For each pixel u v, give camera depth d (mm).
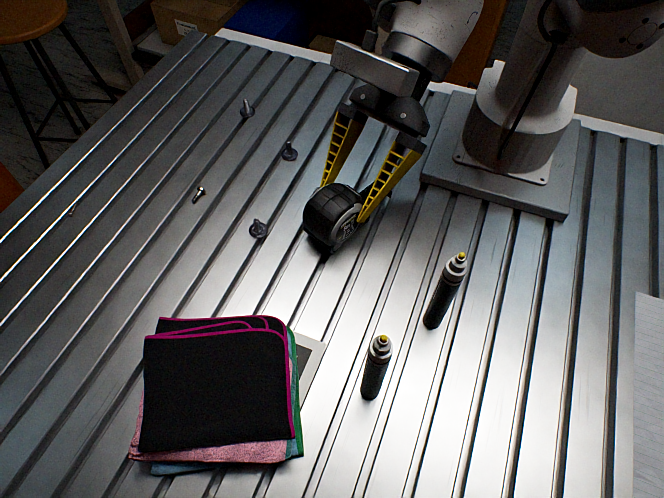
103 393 459
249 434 407
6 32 1322
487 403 458
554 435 441
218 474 429
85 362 477
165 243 564
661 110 1667
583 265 553
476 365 480
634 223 589
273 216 596
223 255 554
